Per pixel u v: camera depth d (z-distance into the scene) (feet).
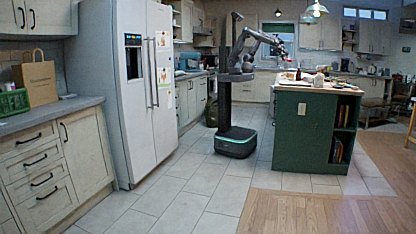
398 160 7.034
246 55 8.300
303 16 14.023
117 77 5.157
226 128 8.848
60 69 5.725
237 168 7.586
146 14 5.873
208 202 5.763
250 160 8.147
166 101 7.519
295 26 15.378
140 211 5.290
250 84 15.781
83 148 4.805
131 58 5.977
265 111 15.128
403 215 4.262
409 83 12.404
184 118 10.612
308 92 6.320
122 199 5.739
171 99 7.857
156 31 6.484
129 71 5.955
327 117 6.316
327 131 6.421
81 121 4.723
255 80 15.564
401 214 4.306
